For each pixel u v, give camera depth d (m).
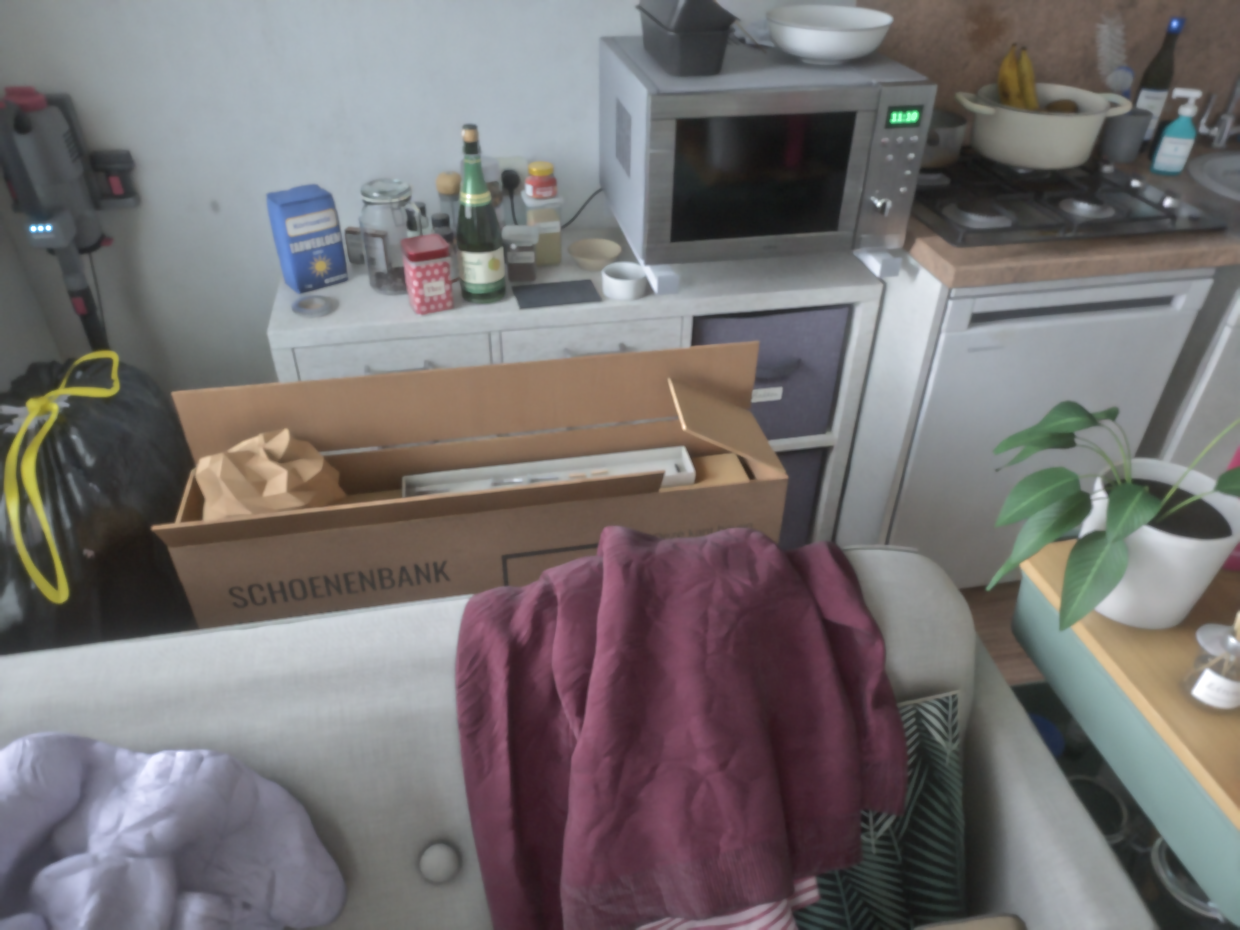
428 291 1.626
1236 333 1.819
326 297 1.679
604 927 0.902
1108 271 1.636
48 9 1.588
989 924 0.731
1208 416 1.944
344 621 1.002
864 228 1.631
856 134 1.523
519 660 0.971
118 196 1.746
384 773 0.941
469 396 1.475
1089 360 1.778
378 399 1.444
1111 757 1.016
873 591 1.061
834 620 1.007
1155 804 0.956
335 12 1.677
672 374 1.529
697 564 1.009
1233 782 0.865
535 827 0.965
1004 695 1.091
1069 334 1.730
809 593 1.026
